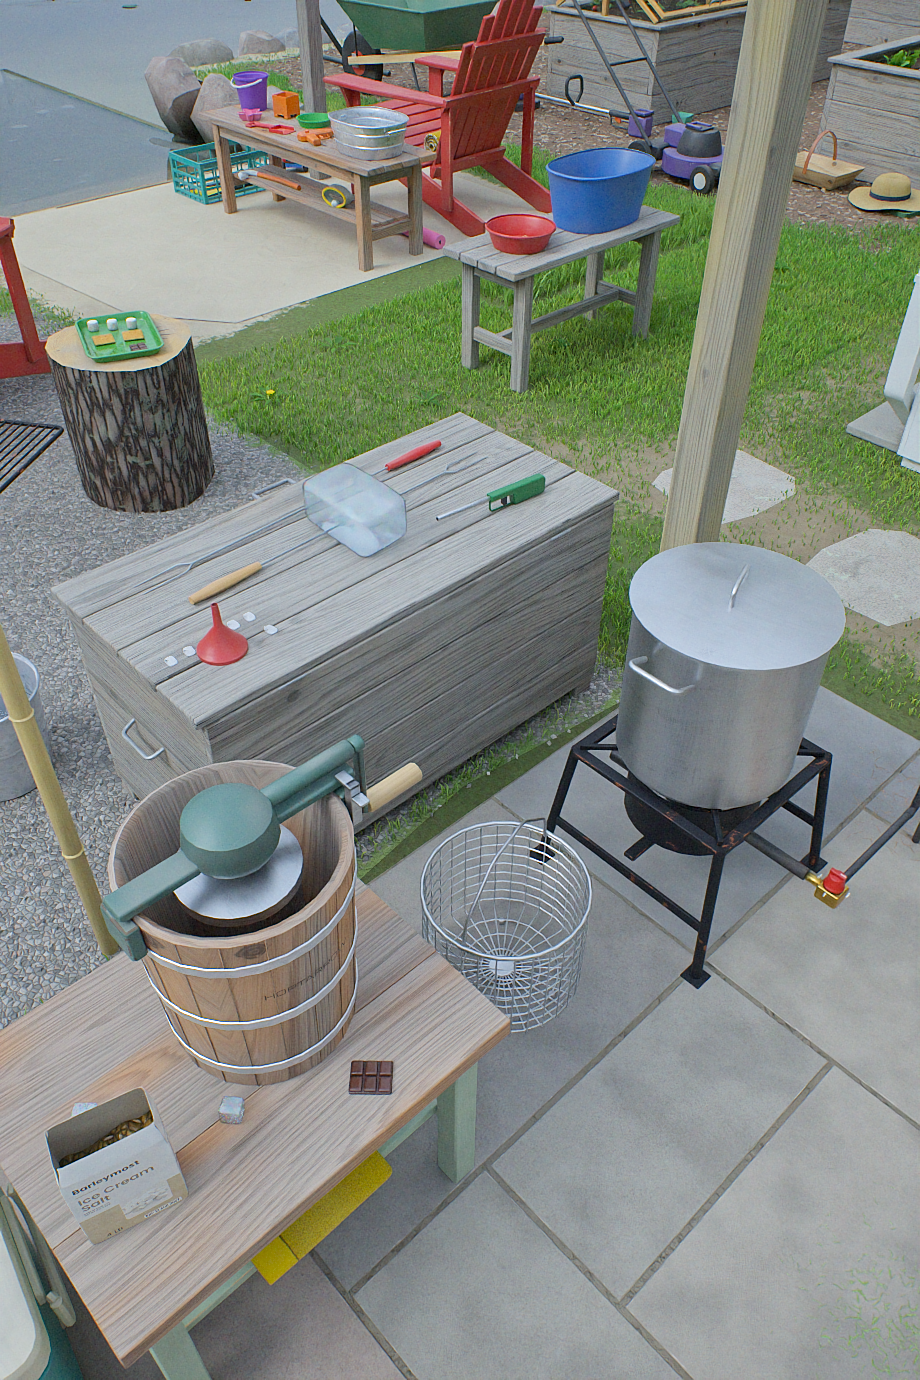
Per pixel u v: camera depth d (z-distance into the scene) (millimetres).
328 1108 1330
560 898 2144
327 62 8019
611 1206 1687
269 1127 1311
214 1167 1274
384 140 4445
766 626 1685
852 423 3620
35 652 2725
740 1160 1744
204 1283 1177
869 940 2072
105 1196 1152
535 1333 1552
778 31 1581
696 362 1974
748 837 2006
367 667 1957
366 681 1976
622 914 2115
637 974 2011
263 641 1874
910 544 3124
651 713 1803
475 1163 1738
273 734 1866
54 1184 1257
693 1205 1689
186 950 1122
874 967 2026
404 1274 1611
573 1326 1559
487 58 4764
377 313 4385
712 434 2018
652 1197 1698
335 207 4867
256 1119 1319
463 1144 1638
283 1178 1264
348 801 1263
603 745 2002
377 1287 1597
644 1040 1907
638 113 6381
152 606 1949
